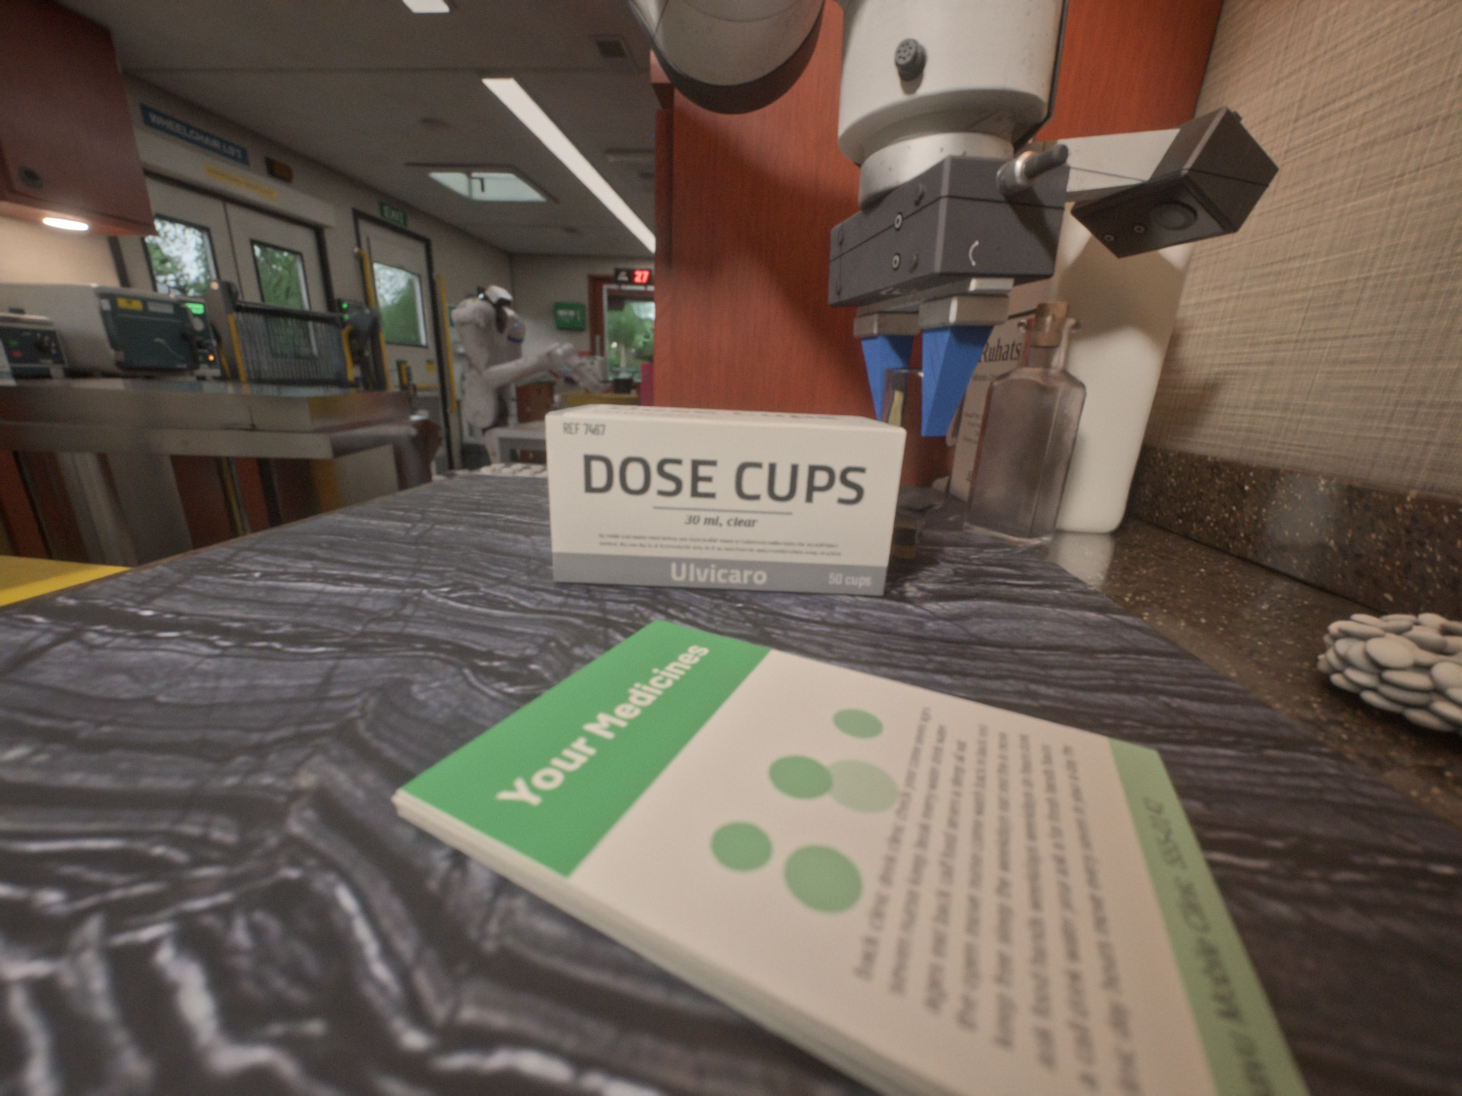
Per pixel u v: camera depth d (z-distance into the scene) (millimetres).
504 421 2759
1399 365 277
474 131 2848
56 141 1951
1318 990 90
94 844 106
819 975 82
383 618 205
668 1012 82
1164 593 273
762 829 108
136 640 181
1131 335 350
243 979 84
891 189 240
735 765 125
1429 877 112
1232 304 384
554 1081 74
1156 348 350
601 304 5920
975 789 121
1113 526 385
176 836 108
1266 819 126
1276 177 356
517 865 99
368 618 205
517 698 159
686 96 325
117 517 1339
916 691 159
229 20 2003
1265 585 293
